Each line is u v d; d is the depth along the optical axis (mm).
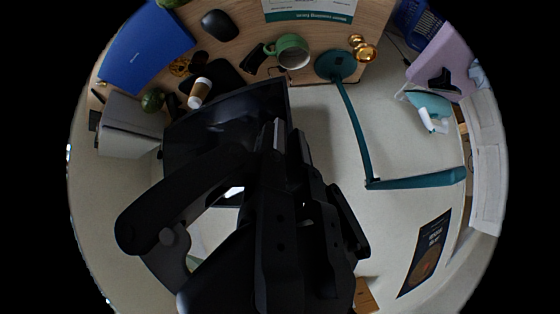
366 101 425
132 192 400
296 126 459
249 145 284
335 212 57
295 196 80
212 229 494
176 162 341
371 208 417
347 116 436
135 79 115
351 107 308
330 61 285
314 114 451
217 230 490
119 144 197
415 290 322
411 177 109
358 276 408
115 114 115
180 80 259
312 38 214
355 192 427
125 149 257
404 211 393
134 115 210
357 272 410
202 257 500
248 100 279
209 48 191
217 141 300
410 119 393
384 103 413
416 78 154
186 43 129
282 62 253
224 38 163
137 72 101
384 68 408
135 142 260
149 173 565
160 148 563
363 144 280
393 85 404
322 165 444
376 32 140
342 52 243
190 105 281
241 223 56
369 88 422
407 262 369
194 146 318
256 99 275
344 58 263
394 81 402
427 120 221
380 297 374
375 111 420
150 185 566
